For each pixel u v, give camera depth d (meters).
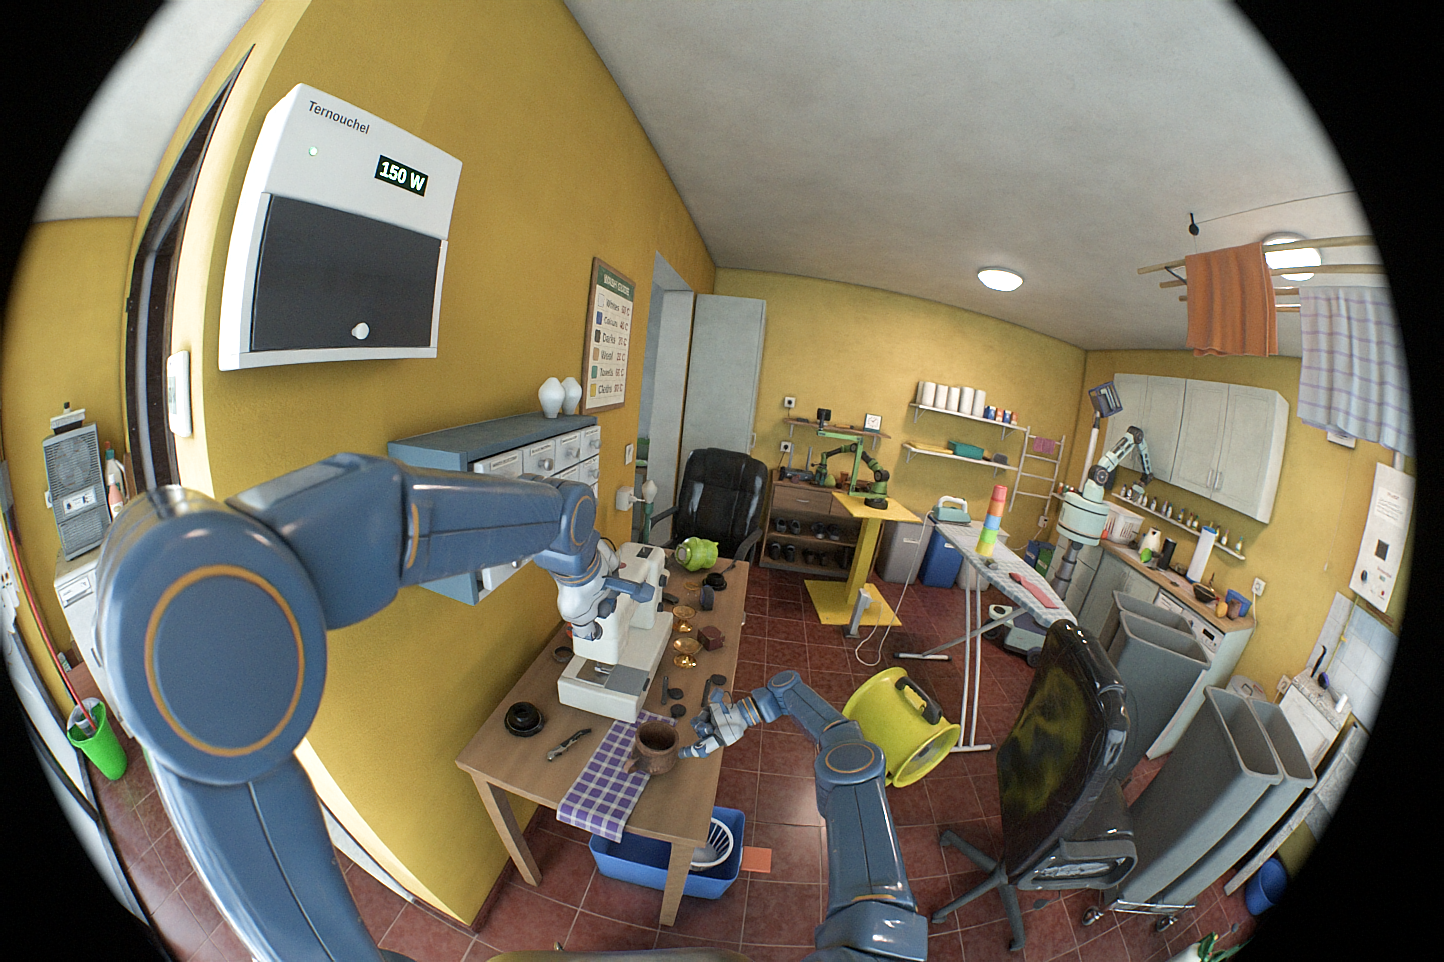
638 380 1.711
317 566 0.110
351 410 0.427
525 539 0.279
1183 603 1.116
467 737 0.731
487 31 0.366
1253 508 0.762
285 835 0.058
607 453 1.484
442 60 0.328
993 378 3.012
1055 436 2.996
